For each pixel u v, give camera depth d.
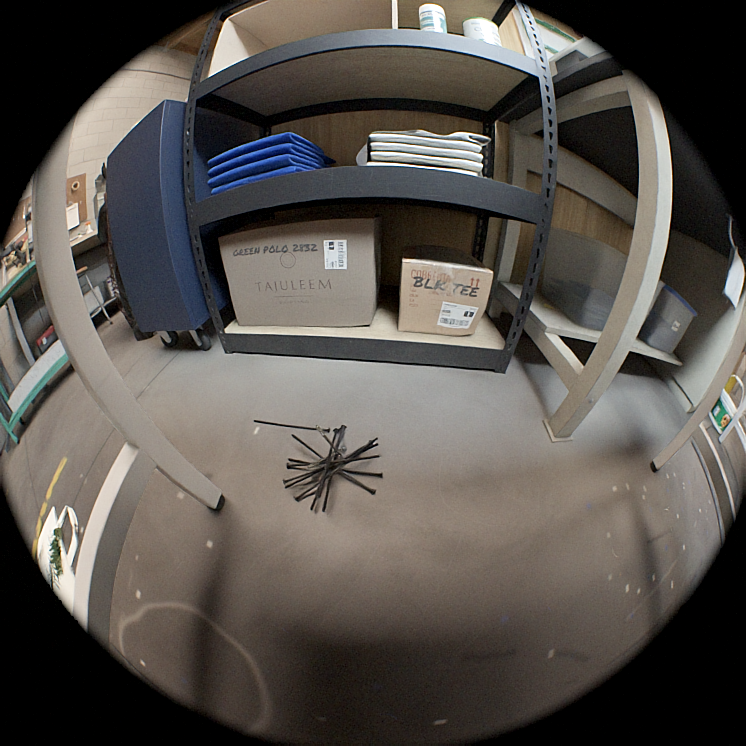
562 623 0.101
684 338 0.385
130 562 0.134
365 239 0.485
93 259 0.899
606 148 0.215
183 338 0.776
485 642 0.126
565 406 0.395
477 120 0.441
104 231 0.406
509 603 0.174
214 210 0.390
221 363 0.638
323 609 0.193
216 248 0.592
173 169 0.286
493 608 0.175
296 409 0.506
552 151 0.229
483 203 0.356
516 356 0.689
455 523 0.307
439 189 0.354
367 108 0.469
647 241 0.133
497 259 0.778
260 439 0.433
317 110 0.472
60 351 0.418
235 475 0.360
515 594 0.184
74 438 0.272
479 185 0.332
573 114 0.147
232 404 0.506
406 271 0.524
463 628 0.157
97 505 0.080
